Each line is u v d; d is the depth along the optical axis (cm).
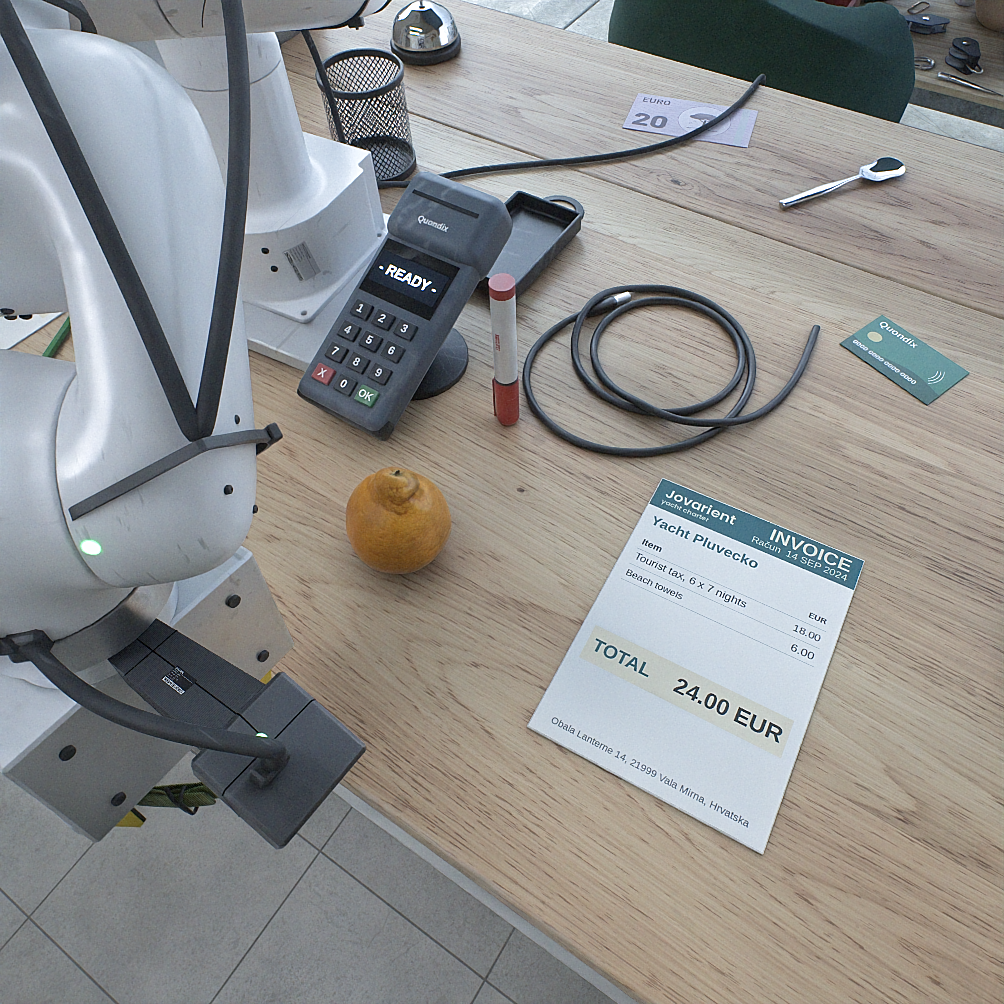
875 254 69.4
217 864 125.9
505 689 47.9
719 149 79.1
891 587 50.9
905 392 60.3
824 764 44.8
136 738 32.1
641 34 129.2
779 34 113.5
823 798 43.7
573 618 50.4
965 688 47.0
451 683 48.2
